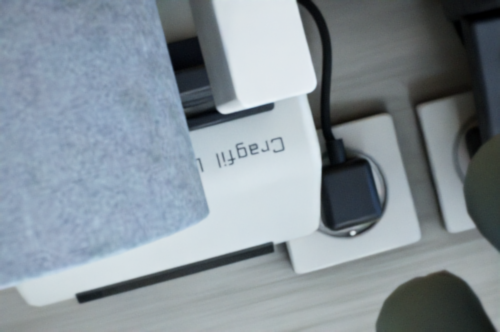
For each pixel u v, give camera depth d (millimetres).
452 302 134
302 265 633
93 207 229
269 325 655
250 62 274
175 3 430
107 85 235
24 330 656
